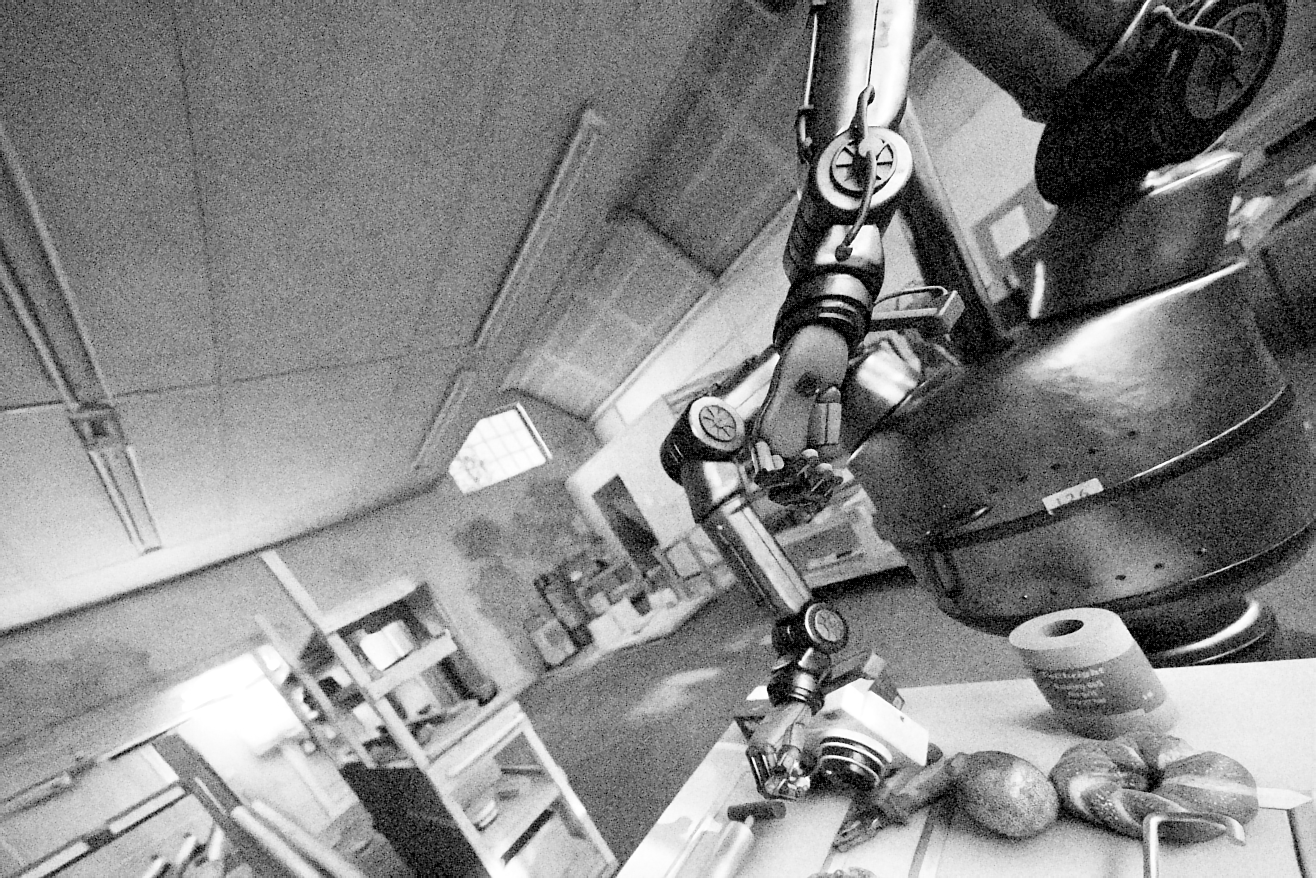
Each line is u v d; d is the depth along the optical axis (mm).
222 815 1757
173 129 2035
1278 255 4507
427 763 1863
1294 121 4262
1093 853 484
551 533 8467
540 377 8532
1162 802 464
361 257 2932
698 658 4089
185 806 5230
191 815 5237
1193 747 529
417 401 4736
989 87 4936
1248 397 594
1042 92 558
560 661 7335
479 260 3484
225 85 2001
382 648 10826
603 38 2673
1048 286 644
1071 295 627
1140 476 599
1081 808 503
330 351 3479
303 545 6332
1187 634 733
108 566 4644
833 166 372
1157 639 749
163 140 2049
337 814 5800
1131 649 547
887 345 6045
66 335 2447
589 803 2873
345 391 3980
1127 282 599
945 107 5124
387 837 3356
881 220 377
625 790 2763
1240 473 596
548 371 8404
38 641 5031
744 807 724
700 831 782
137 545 4351
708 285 6856
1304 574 1759
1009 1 503
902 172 370
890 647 2583
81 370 2638
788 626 640
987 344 753
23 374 2613
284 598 6082
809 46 420
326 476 5157
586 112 2919
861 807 630
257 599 5942
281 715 5697
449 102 2473
